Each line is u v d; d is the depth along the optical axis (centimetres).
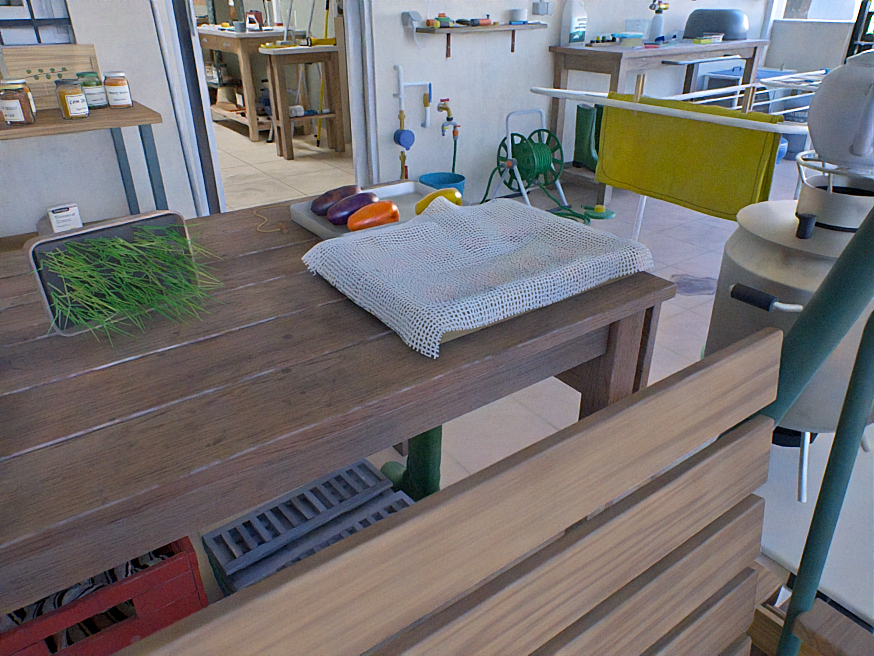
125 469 60.3
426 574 33.1
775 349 49.2
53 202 257.3
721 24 400.1
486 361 78.4
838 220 68.2
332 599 29.9
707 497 48.6
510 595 37.6
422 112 341.5
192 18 260.9
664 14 420.4
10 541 52.5
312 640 29.8
